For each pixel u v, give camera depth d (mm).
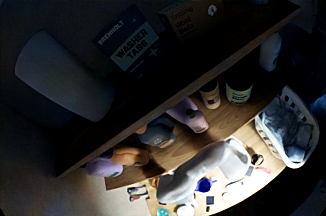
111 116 270
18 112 282
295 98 364
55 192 279
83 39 287
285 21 129
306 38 523
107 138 238
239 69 381
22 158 208
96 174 469
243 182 490
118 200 586
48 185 269
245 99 401
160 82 233
